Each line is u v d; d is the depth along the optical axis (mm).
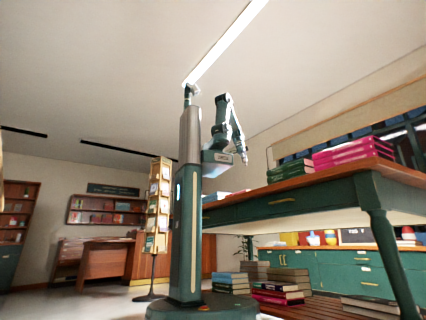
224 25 2857
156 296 3020
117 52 3216
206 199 1868
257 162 5186
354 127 3672
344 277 2808
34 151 6092
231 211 1540
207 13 2726
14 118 4723
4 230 5649
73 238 6231
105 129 5081
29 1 2687
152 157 6348
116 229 6816
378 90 3571
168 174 3599
